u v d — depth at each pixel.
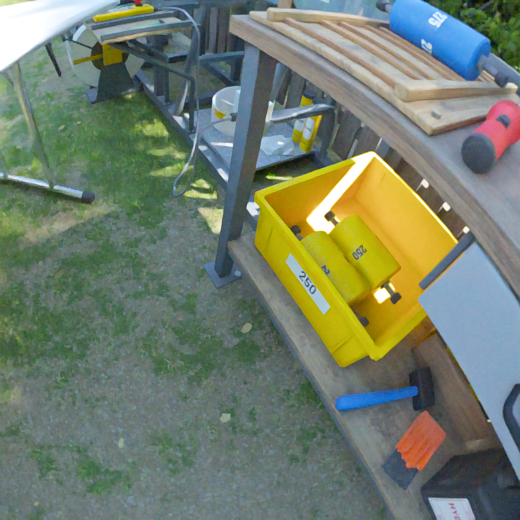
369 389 0.611
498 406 0.206
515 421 0.159
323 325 0.653
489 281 0.212
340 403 0.567
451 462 0.450
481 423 0.446
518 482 0.243
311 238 0.700
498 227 0.192
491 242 0.202
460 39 0.316
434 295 0.284
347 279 0.639
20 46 0.410
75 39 1.295
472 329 0.239
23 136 1.407
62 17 0.498
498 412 0.205
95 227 1.088
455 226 0.867
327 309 0.615
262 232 0.761
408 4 0.370
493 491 0.271
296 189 0.746
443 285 0.269
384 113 0.274
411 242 0.791
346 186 0.864
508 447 0.185
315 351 0.670
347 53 0.317
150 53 1.354
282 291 0.758
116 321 0.887
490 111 0.262
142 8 0.936
